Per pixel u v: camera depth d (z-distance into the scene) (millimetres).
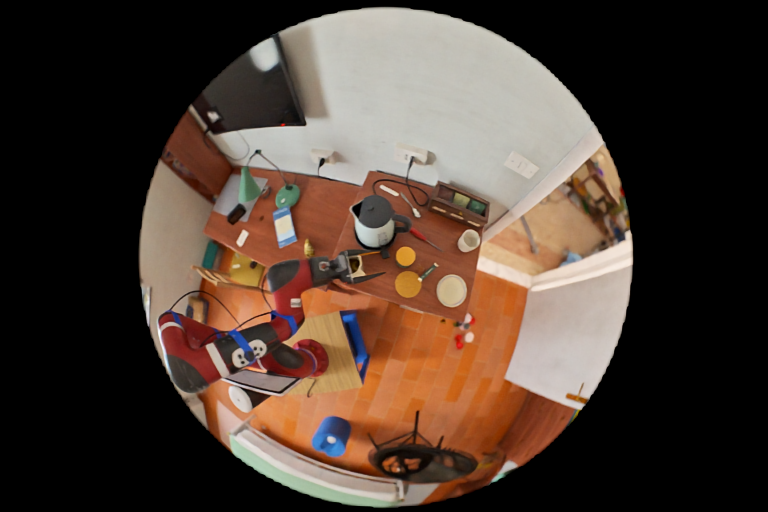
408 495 977
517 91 269
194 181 1050
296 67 349
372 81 407
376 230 604
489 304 1614
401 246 765
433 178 792
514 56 170
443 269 747
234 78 281
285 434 1241
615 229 1675
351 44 273
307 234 951
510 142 449
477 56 227
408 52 282
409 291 722
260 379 435
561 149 342
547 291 1309
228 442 1020
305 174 1061
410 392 1433
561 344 900
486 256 1716
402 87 410
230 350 312
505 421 1290
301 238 946
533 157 447
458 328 1568
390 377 1467
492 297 1630
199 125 570
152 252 714
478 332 1557
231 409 1239
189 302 1309
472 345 1530
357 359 1366
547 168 448
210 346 282
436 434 1304
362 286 729
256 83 339
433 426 1333
